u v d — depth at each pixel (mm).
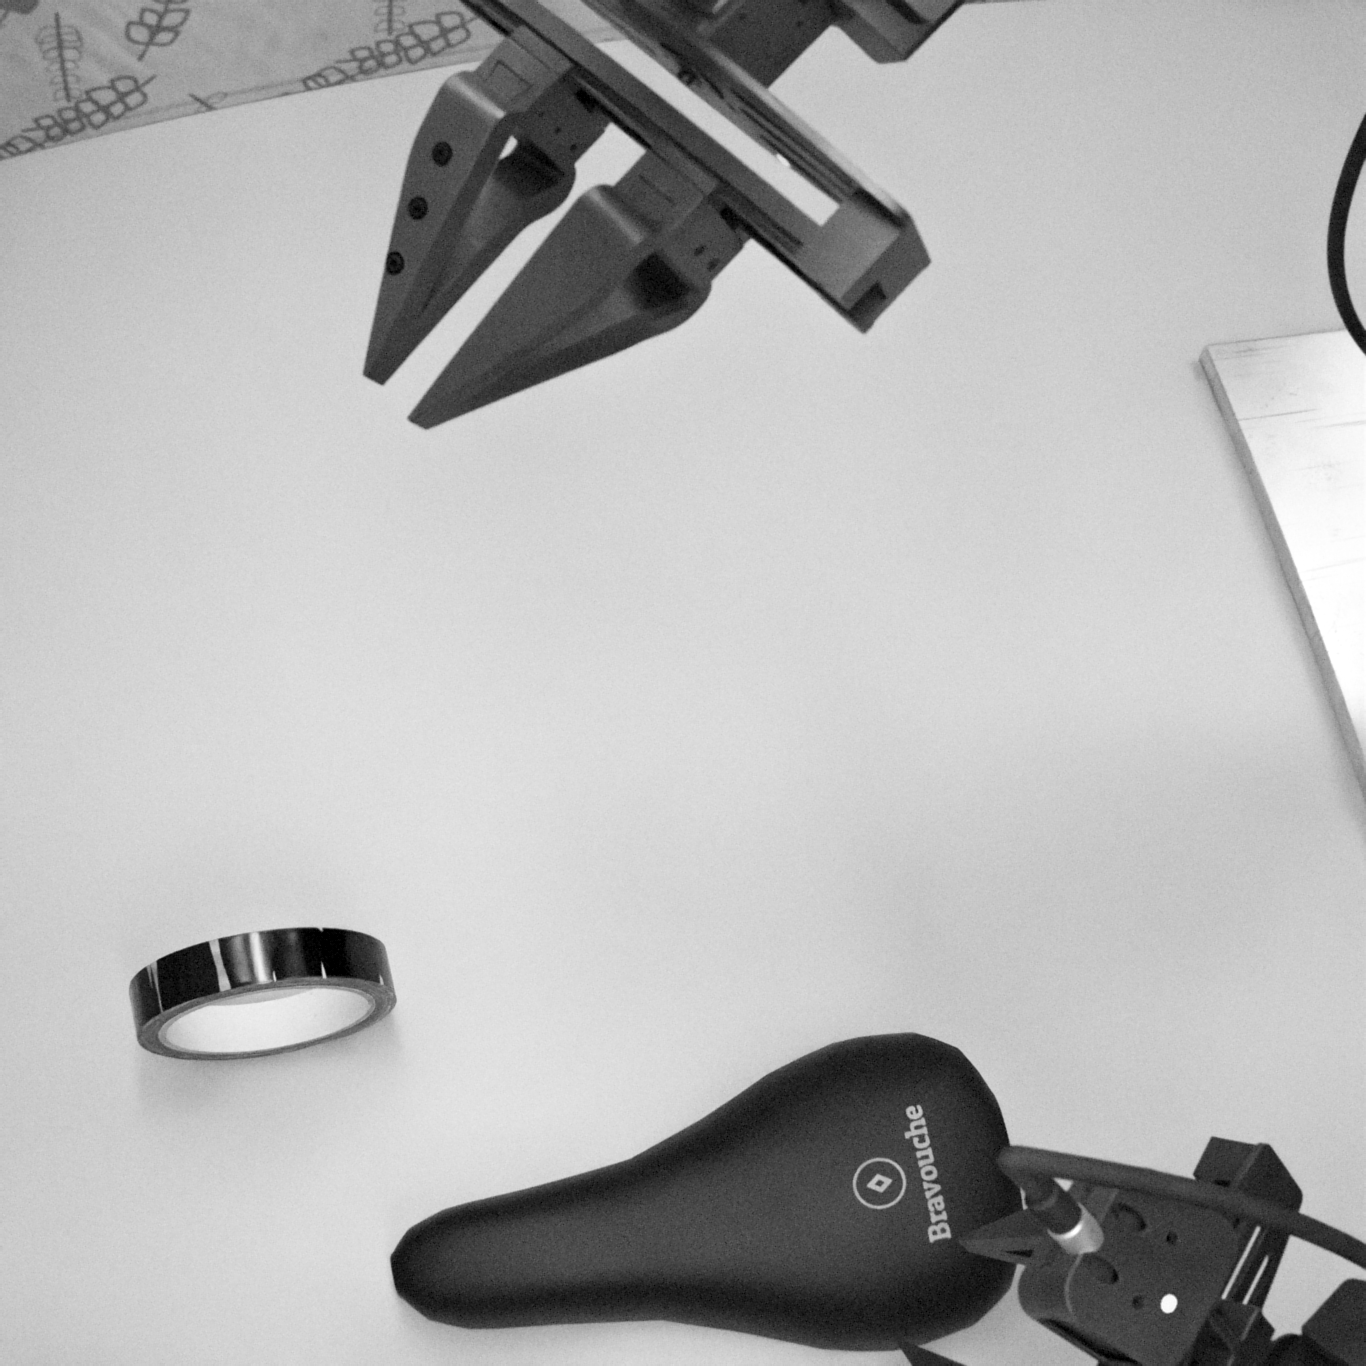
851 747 787
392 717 790
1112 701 798
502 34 433
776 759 784
